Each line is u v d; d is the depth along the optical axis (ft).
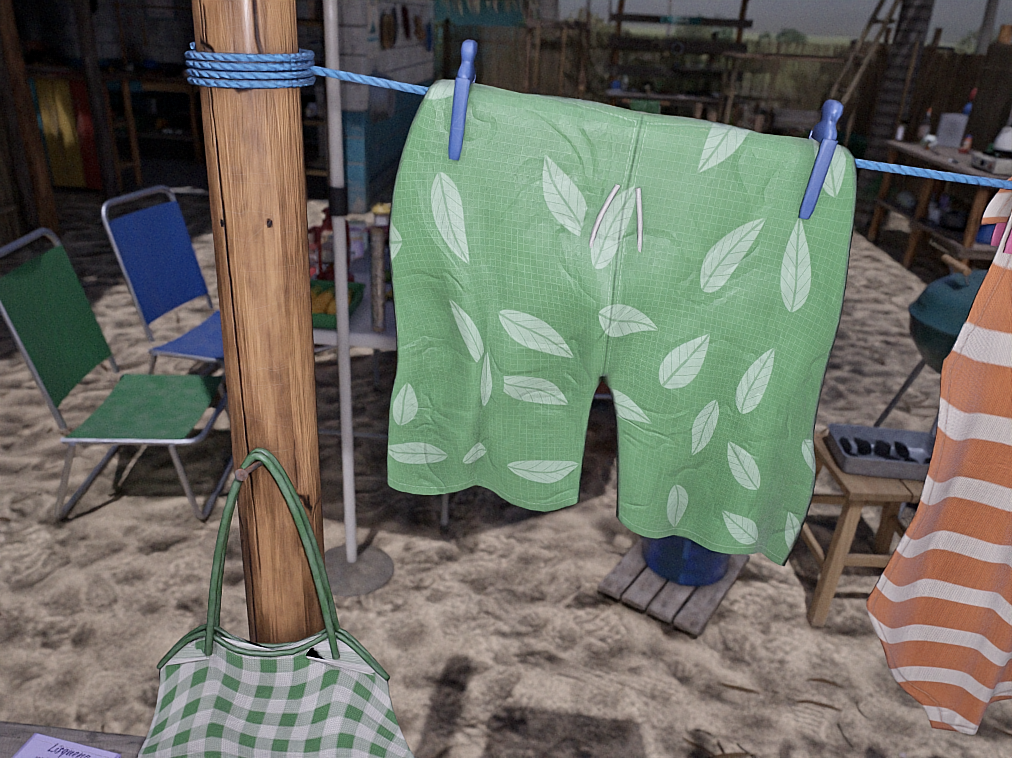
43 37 34.102
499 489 2.520
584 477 9.807
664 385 2.269
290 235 2.166
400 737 2.766
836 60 24.060
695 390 2.264
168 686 2.685
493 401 2.352
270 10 1.928
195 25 1.966
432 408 2.433
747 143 2.009
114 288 15.412
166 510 8.757
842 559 7.276
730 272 2.146
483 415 2.388
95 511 8.690
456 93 1.990
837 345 14.462
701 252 2.123
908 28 21.593
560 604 7.656
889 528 8.371
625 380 2.312
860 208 23.569
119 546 8.127
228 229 2.124
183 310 14.488
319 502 2.593
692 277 2.150
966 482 2.425
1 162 16.484
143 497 8.957
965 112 22.438
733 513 2.429
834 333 2.201
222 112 1.998
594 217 2.116
